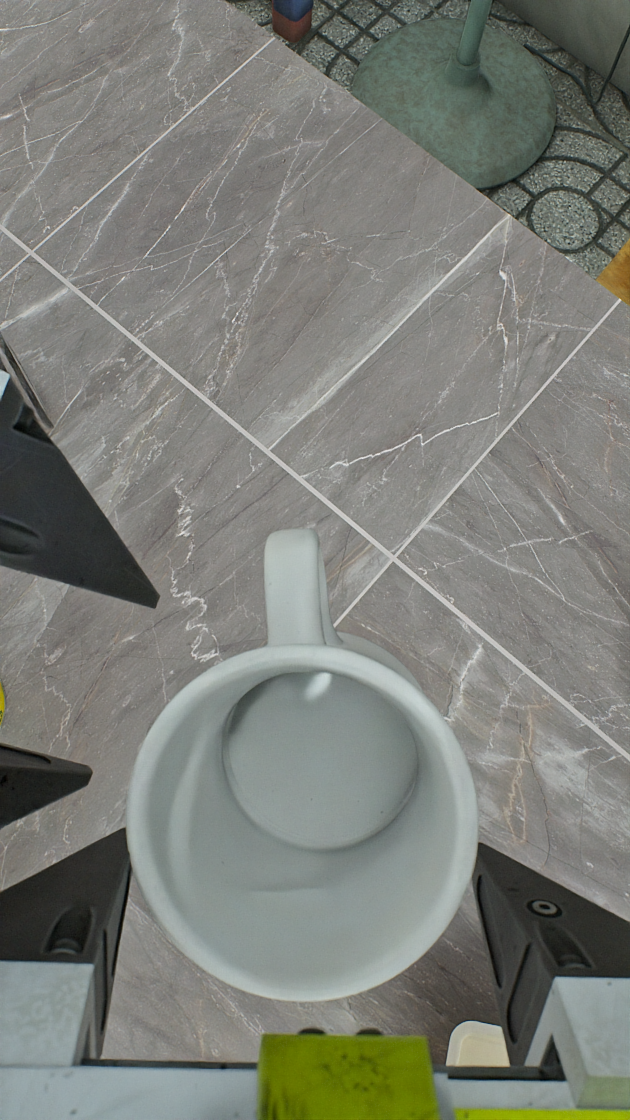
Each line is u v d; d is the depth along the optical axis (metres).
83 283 0.551
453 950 0.463
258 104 0.591
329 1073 0.132
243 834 0.277
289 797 0.318
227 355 0.543
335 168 0.581
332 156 0.584
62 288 0.549
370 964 0.205
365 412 0.538
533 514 0.527
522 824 0.481
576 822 0.483
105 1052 0.443
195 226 0.565
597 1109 0.152
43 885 0.188
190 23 0.605
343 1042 0.137
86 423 0.527
